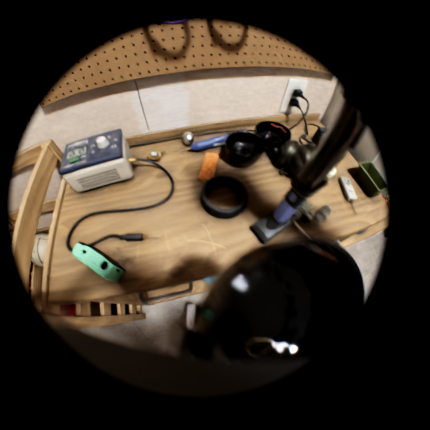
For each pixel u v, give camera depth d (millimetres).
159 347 982
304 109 641
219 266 378
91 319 526
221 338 81
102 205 473
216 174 521
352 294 99
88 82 392
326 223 424
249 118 628
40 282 877
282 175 507
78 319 461
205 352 64
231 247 400
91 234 426
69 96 420
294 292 128
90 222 445
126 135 584
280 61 447
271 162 543
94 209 466
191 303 1028
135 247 406
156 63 401
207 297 85
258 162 543
